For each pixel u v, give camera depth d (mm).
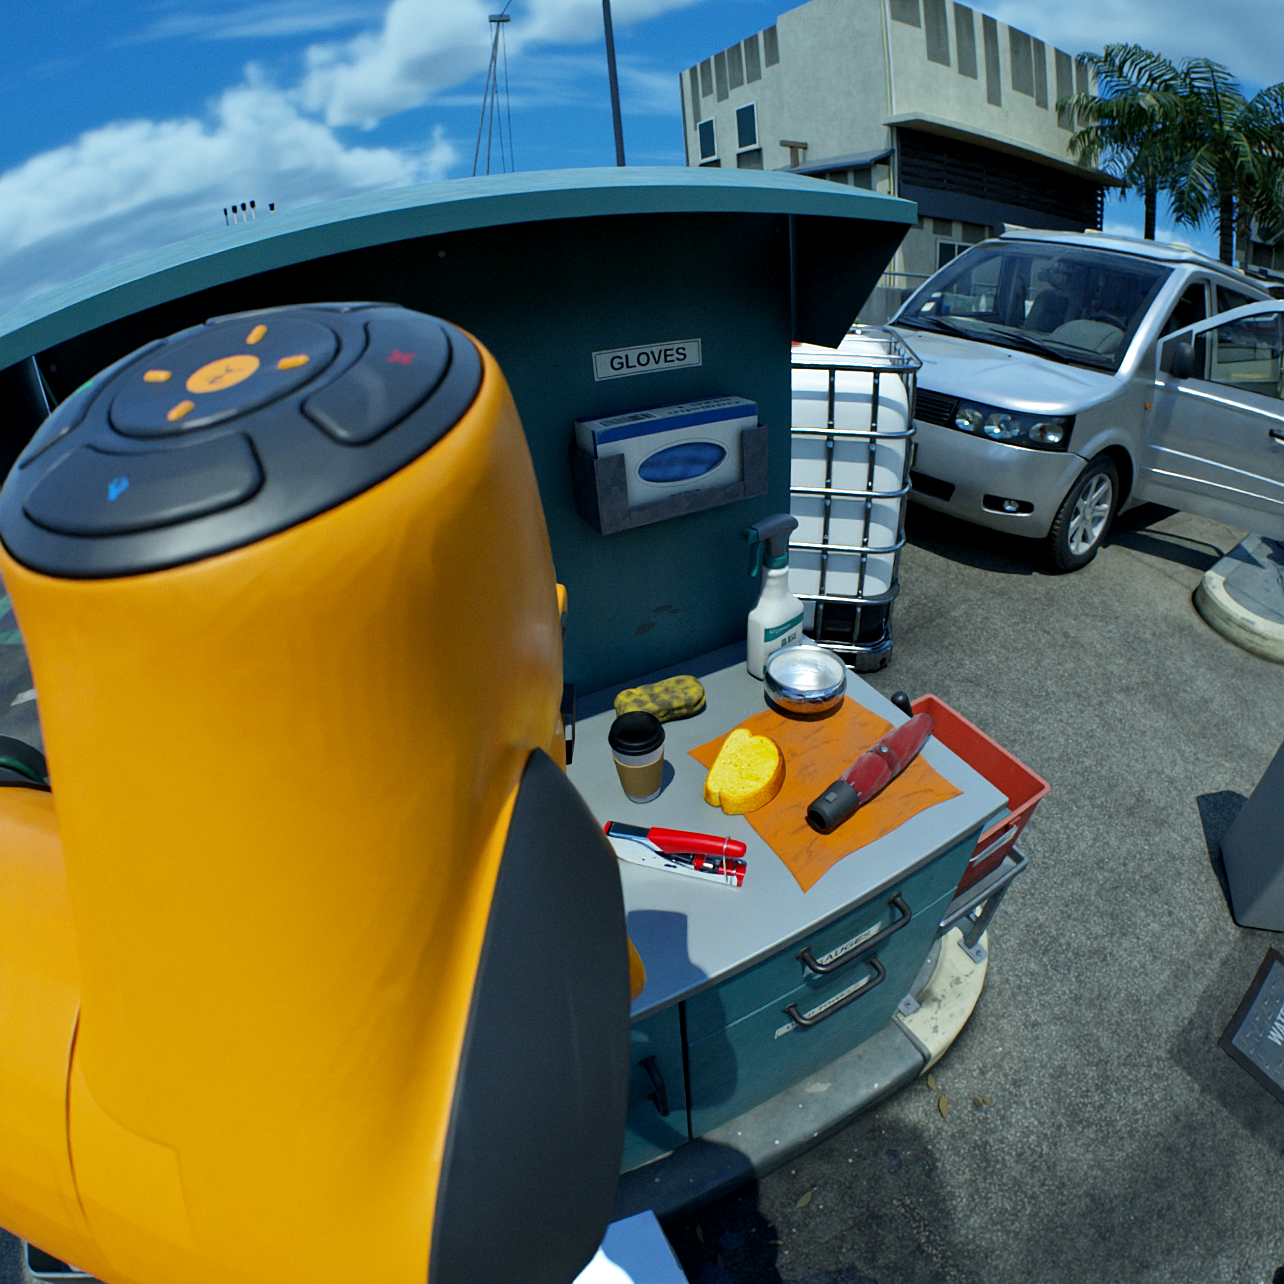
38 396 455
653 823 755
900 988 990
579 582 871
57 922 62
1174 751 1882
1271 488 2380
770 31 10298
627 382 758
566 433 759
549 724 125
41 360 440
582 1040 75
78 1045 51
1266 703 1988
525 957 76
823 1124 1032
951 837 686
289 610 54
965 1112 1098
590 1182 67
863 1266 860
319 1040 54
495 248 610
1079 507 2787
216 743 53
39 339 303
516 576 85
